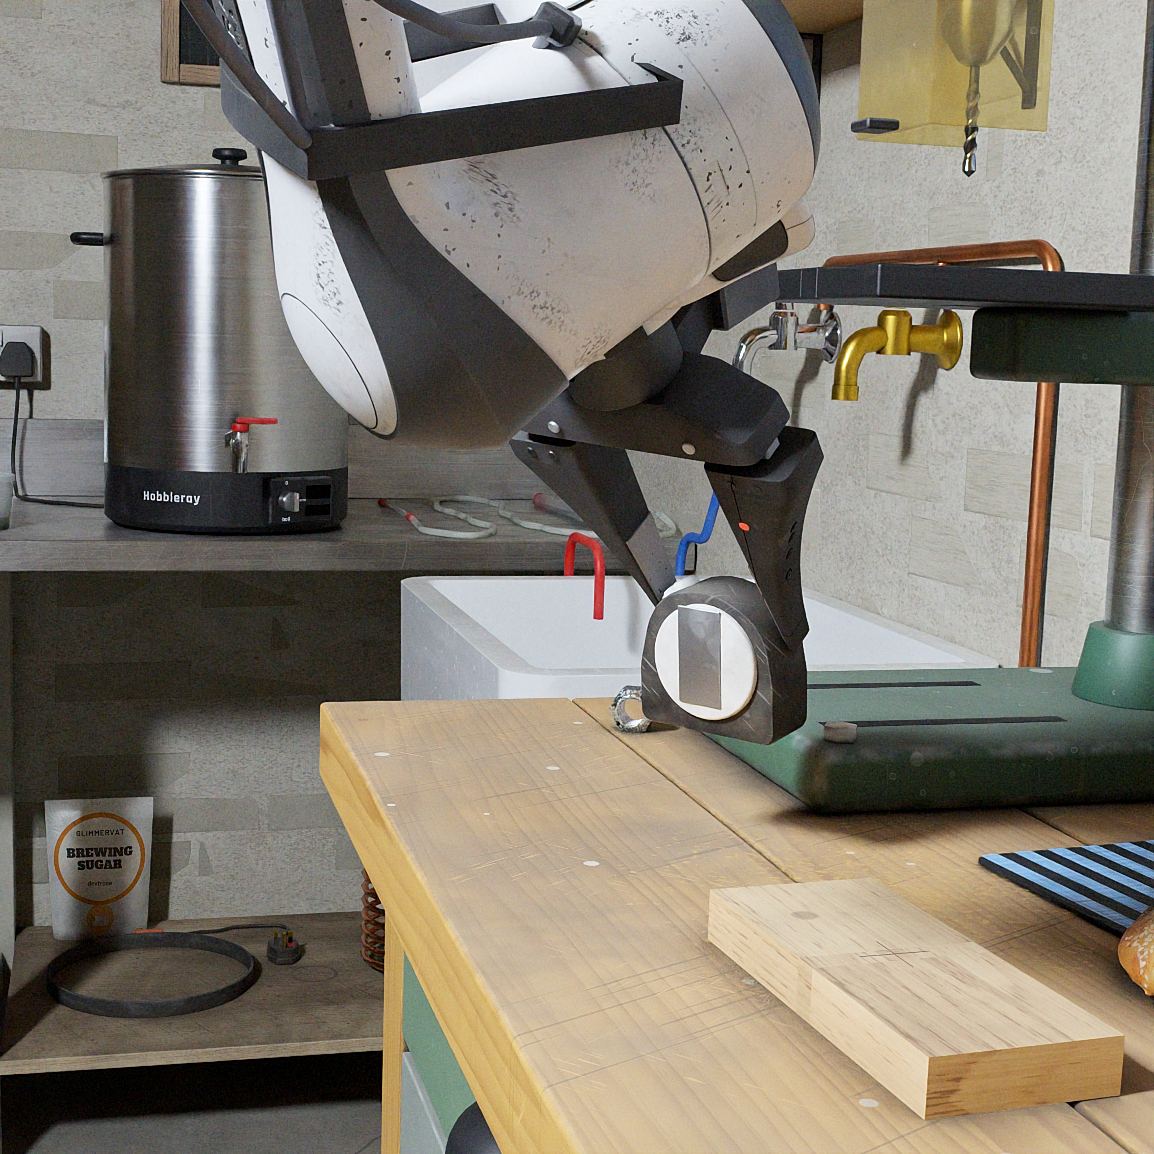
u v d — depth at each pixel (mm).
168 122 2771
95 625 2851
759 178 540
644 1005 631
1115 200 1435
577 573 2857
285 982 2658
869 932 655
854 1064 584
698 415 692
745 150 532
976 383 1667
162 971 2686
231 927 2880
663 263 534
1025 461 1578
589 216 513
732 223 545
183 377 2289
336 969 2720
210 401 2291
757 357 2226
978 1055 546
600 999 635
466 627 1704
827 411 2011
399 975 1075
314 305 516
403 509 2756
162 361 2294
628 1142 522
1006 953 698
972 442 1675
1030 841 858
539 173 509
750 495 709
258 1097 2656
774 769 940
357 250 491
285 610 2923
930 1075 542
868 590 1905
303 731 2958
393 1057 1099
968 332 1682
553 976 656
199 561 2283
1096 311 973
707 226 539
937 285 880
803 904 685
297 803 2972
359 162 470
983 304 934
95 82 2736
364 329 507
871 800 893
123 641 2865
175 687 2895
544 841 831
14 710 2838
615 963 672
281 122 442
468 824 856
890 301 938
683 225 531
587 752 1012
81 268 2770
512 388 520
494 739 1037
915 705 1000
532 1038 598
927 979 608
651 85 505
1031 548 1532
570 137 500
